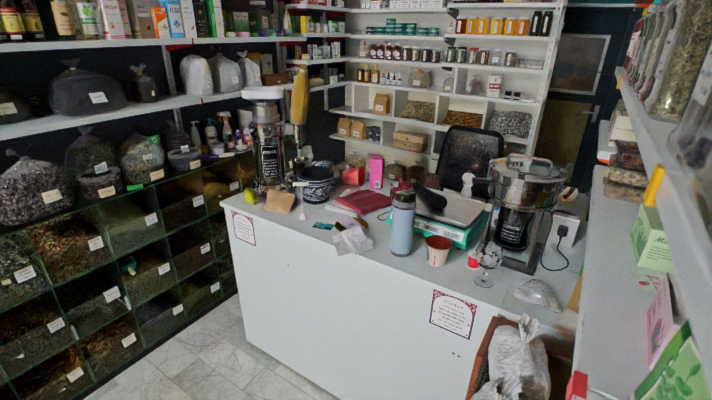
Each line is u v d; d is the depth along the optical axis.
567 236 1.379
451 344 1.259
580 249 1.387
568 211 1.540
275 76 2.546
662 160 0.351
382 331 1.433
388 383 1.534
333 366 1.719
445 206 1.419
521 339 0.777
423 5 2.764
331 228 1.505
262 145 1.676
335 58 3.050
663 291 0.516
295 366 1.921
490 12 2.759
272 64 2.835
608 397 0.435
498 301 1.111
